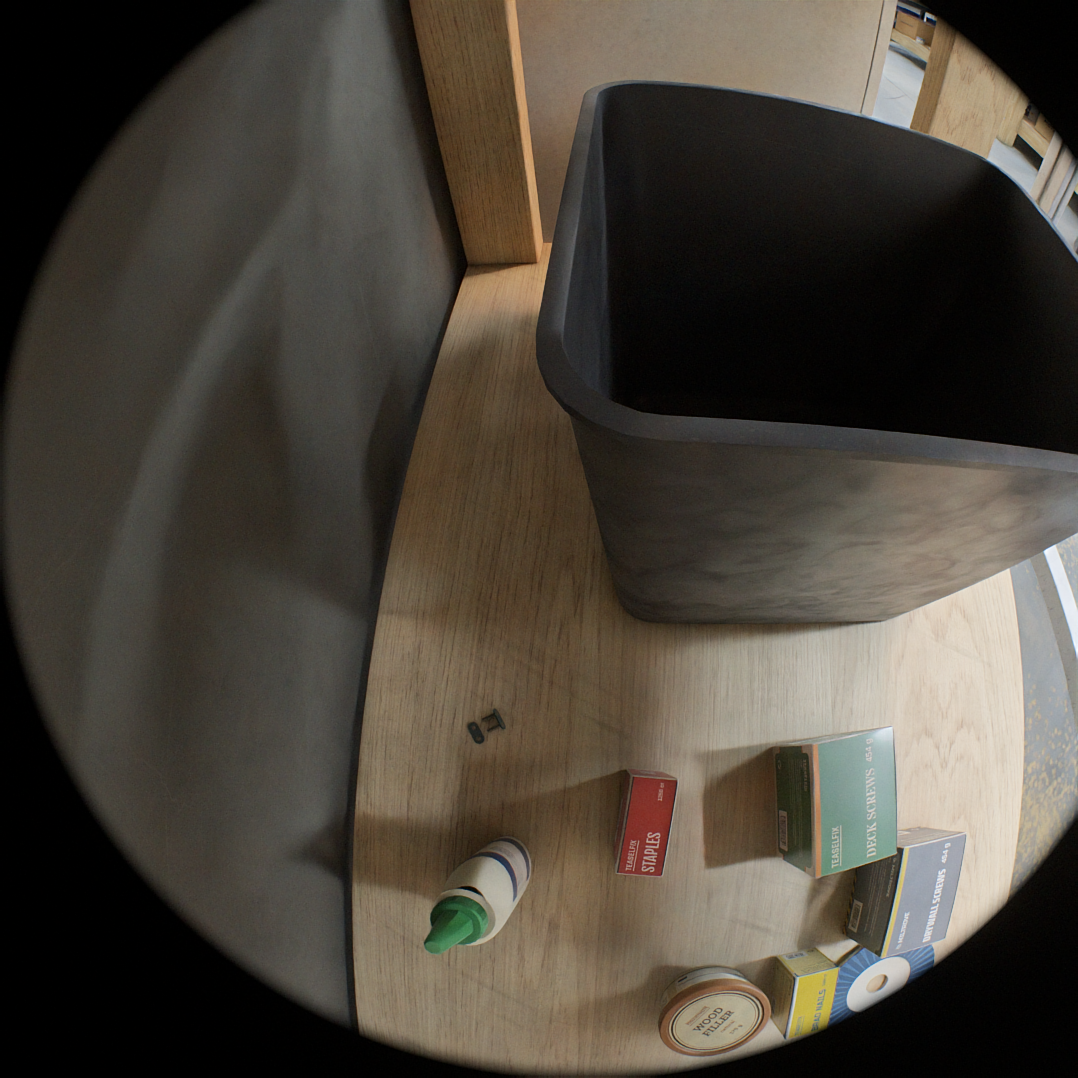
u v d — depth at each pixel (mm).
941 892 218
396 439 473
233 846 196
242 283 229
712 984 226
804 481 155
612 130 271
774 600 313
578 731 369
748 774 346
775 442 128
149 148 128
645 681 385
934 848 237
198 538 213
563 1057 223
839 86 447
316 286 307
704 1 379
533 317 559
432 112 415
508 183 501
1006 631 373
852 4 332
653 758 357
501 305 571
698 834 326
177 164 151
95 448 140
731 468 151
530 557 435
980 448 125
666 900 301
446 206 535
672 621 392
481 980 266
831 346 423
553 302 153
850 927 260
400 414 479
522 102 424
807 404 488
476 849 326
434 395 516
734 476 156
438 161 485
